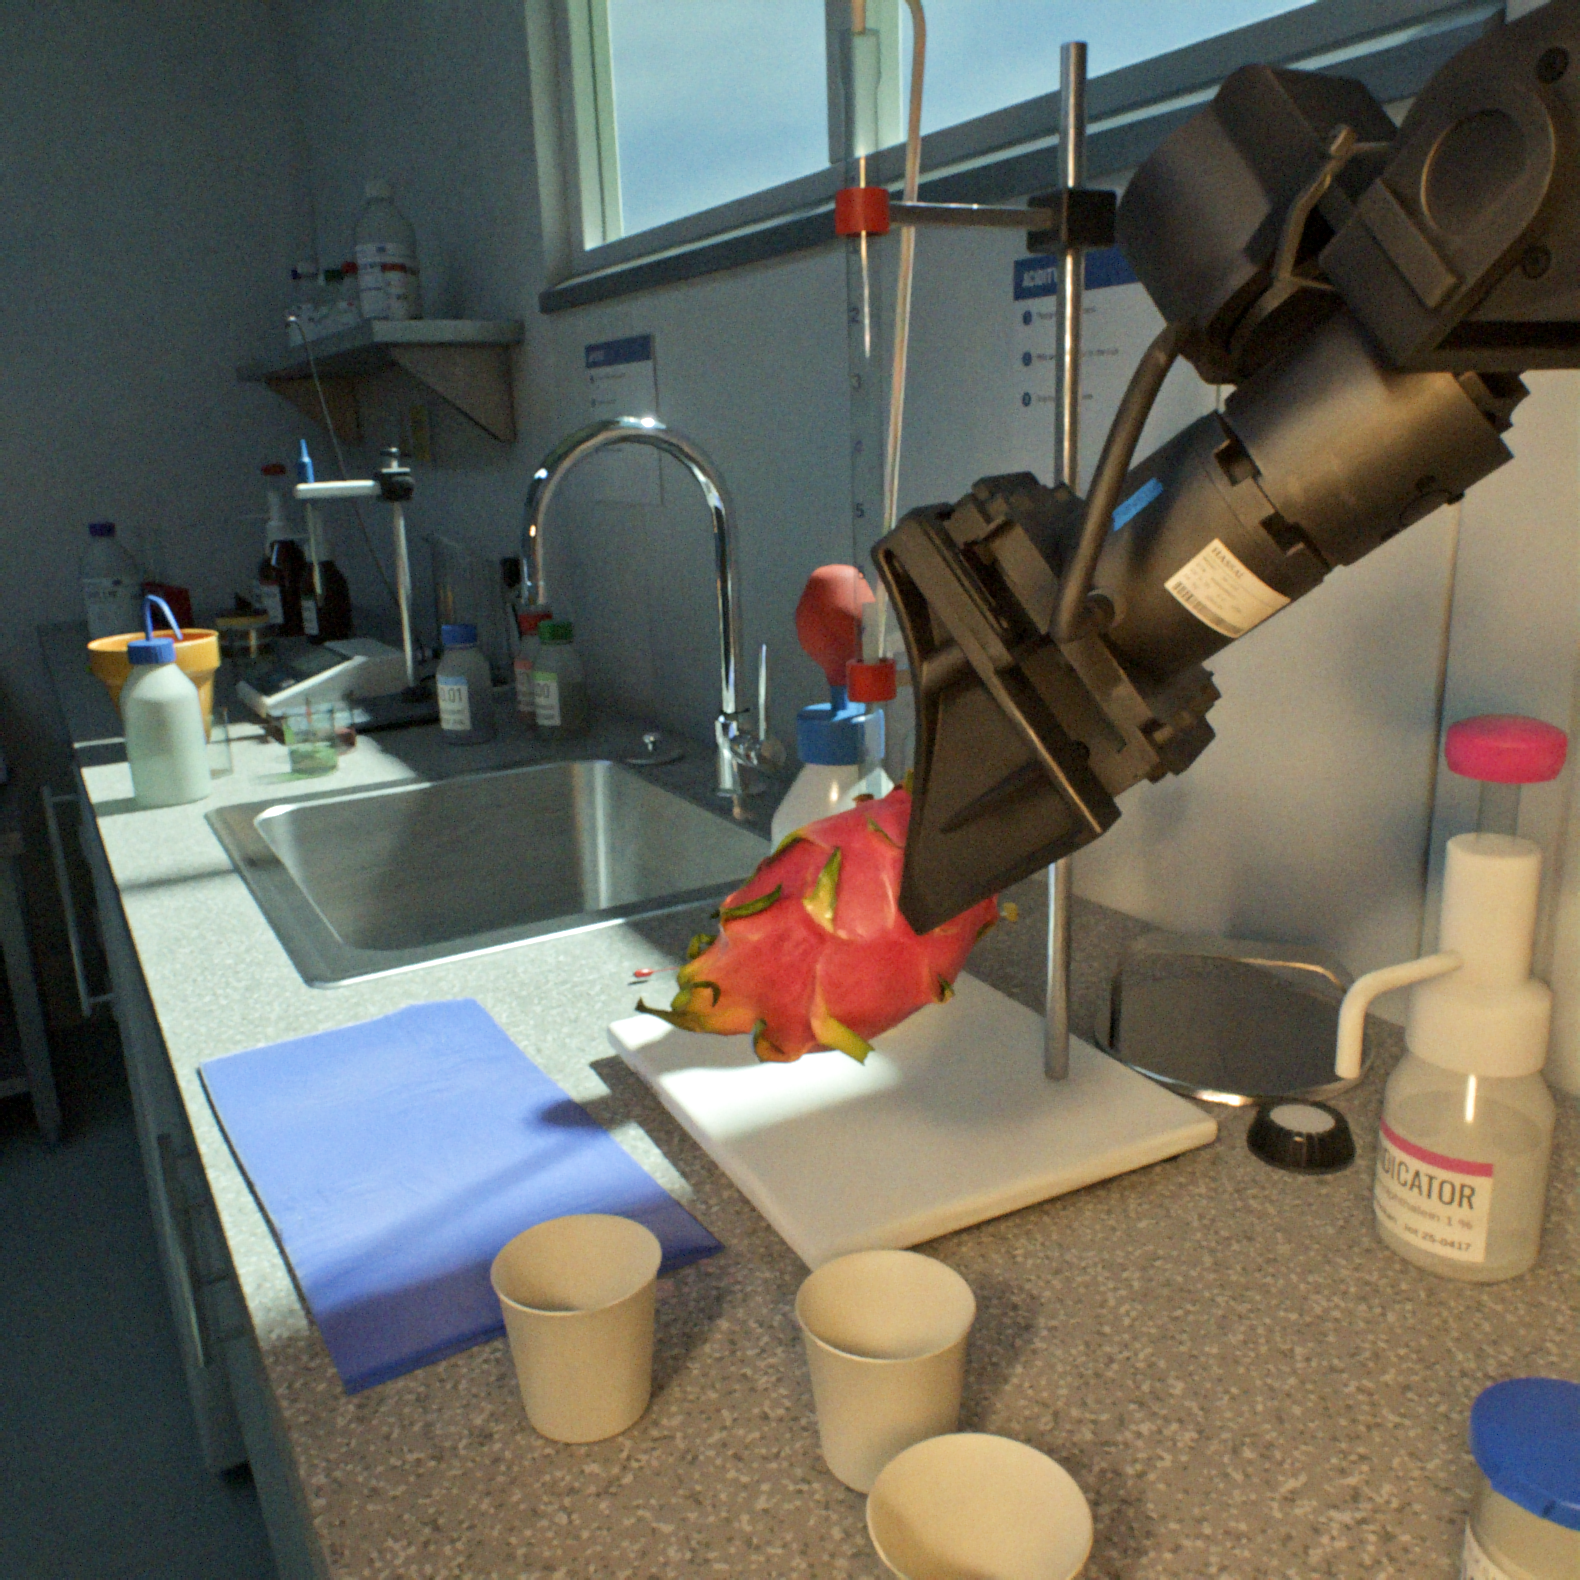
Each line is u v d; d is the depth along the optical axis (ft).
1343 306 1.203
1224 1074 2.356
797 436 4.456
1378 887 2.768
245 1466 5.675
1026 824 1.272
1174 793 3.226
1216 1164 2.126
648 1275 1.580
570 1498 1.507
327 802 4.466
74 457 9.415
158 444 9.658
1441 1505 1.454
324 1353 1.762
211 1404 5.369
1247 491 1.139
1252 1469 1.512
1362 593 2.690
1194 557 1.172
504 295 6.621
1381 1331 1.730
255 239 9.697
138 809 4.458
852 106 4.137
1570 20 0.866
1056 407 1.996
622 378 5.547
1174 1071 2.374
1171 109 2.868
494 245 6.631
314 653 6.223
